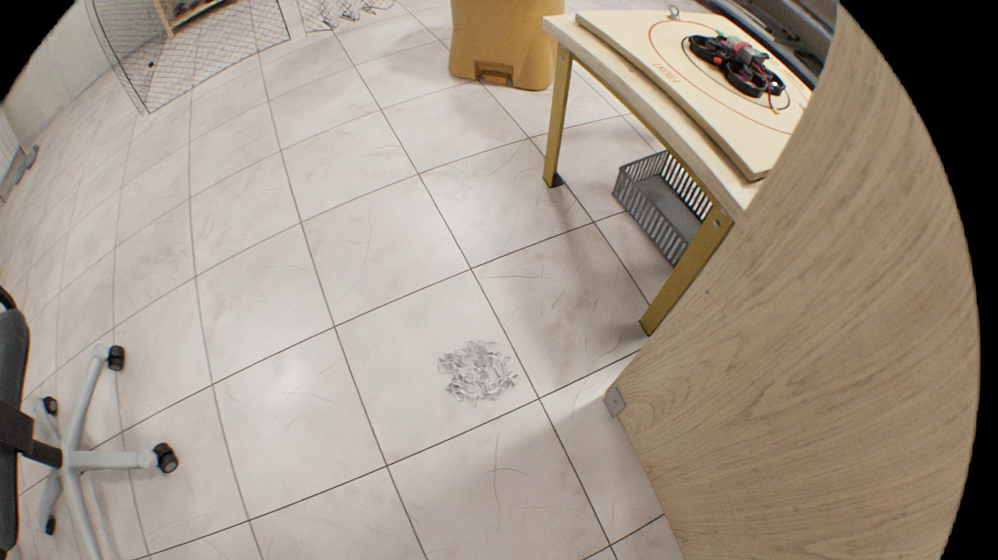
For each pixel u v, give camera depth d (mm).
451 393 861
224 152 1157
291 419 861
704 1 1503
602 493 779
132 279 1021
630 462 794
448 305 924
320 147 1116
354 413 858
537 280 932
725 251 359
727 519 515
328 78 1243
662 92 526
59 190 1273
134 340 952
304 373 892
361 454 830
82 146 1372
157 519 796
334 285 957
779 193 261
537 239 967
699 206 942
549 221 982
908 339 172
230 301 965
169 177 1151
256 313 948
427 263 961
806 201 236
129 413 885
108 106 1477
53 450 681
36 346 987
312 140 1130
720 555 559
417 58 1246
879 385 214
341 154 1098
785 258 285
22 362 483
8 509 375
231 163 1133
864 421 239
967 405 95
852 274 217
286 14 1512
